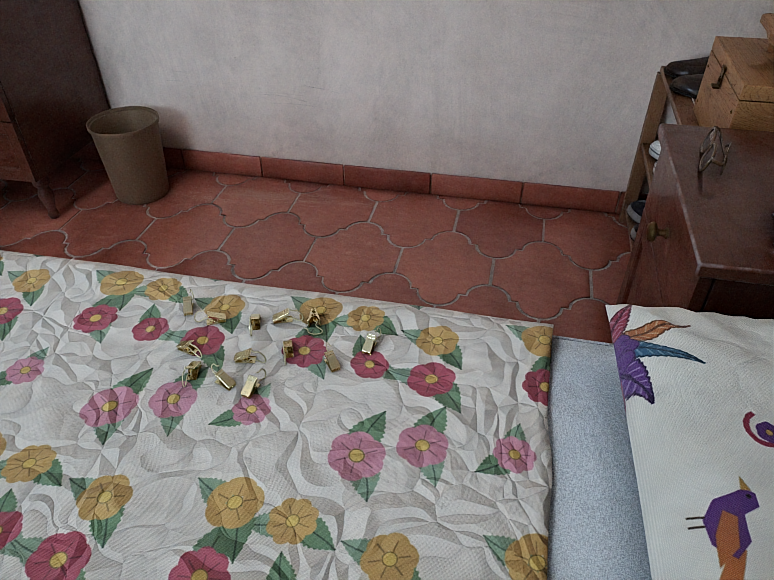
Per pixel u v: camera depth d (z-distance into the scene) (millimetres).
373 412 712
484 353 783
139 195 2130
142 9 2008
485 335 807
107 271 922
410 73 1942
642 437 592
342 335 813
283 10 1909
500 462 657
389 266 1861
